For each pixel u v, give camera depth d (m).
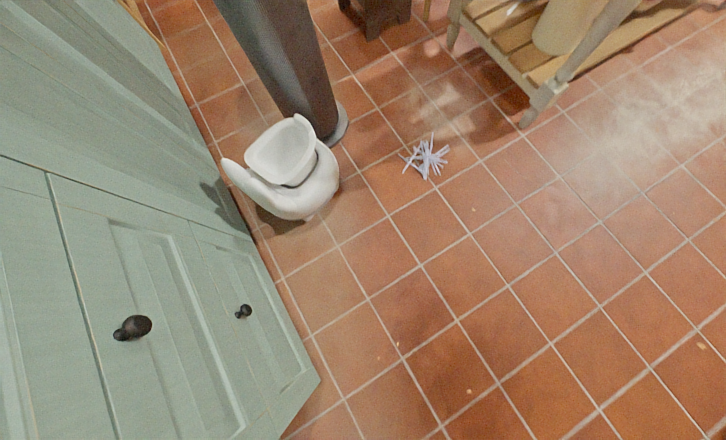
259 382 0.502
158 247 0.457
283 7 0.581
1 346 0.224
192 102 1.154
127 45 0.827
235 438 0.384
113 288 0.339
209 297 0.507
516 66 0.960
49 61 0.463
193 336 0.418
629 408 0.811
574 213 0.991
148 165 0.566
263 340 0.603
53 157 0.365
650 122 1.100
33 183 0.320
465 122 1.109
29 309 0.251
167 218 0.523
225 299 0.551
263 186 0.678
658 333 0.870
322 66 0.808
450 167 1.050
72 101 0.463
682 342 0.863
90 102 0.507
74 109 0.456
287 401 0.551
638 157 1.055
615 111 1.118
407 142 1.085
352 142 1.087
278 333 0.683
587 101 1.134
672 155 1.057
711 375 0.834
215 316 0.492
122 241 0.400
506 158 1.059
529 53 0.963
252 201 1.018
